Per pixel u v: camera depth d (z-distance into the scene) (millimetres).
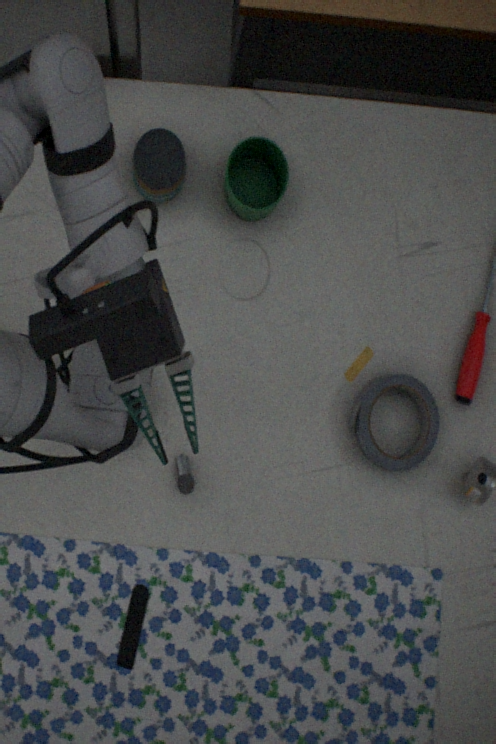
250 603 1801
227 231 1821
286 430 1810
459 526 1804
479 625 1799
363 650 1798
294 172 1823
